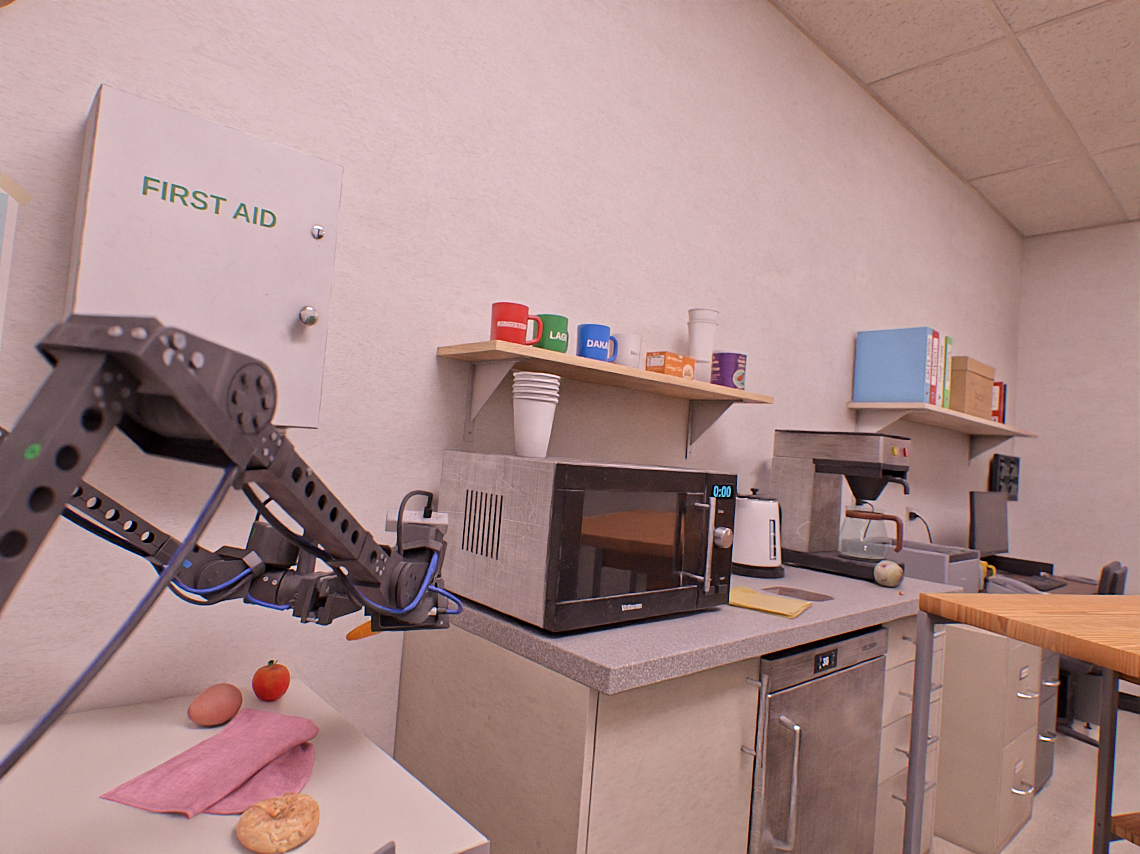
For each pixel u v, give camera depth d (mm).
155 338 412
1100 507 3882
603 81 1777
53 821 750
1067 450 4028
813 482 2067
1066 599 1416
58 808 776
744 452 2241
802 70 2451
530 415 1226
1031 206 3812
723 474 1377
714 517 1359
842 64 2618
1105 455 3887
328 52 1286
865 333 2708
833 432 2030
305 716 1090
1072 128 2934
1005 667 2162
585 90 1734
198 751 931
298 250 1108
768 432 2336
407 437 1414
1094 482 3914
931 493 3340
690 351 1900
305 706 1130
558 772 1027
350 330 1327
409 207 1408
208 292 1019
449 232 1473
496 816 1129
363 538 736
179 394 431
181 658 1137
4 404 976
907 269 3099
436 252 1452
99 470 1055
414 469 1426
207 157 1015
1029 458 4172
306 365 1121
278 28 1224
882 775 1688
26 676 997
